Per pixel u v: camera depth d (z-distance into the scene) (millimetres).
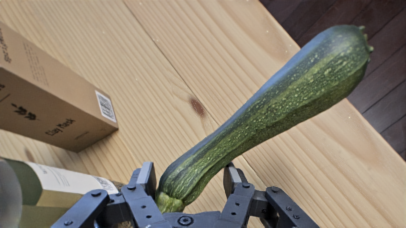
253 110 131
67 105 222
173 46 254
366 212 200
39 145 332
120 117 283
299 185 218
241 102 232
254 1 224
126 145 283
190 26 247
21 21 330
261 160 228
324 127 208
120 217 127
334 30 112
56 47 311
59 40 309
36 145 334
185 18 248
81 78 246
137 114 274
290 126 137
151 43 263
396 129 946
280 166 223
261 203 136
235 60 232
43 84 200
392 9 936
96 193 115
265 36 222
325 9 1013
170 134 261
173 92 257
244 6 227
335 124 205
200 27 243
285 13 1066
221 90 239
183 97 253
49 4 311
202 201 252
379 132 966
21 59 188
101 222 123
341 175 205
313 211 215
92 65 293
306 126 213
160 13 258
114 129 281
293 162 219
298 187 218
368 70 969
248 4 225
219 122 241
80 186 206
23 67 187
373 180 197
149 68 266
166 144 263
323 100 123
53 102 214
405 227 191
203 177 155
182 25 250
